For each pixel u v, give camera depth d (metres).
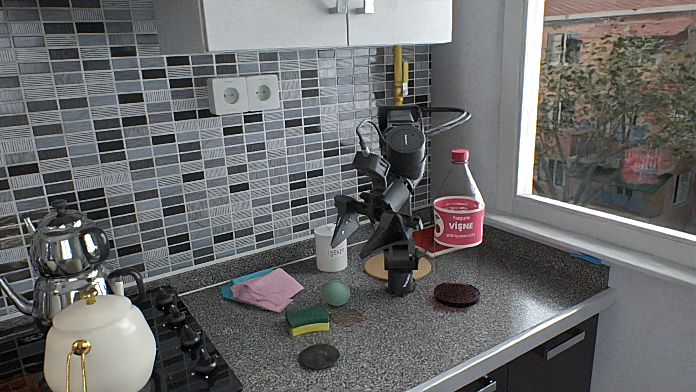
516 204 1.422
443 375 0.902
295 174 1.377
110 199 1.126
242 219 1.317
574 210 1.278
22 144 1.011
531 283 1.230
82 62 1.038
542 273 1.280
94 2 1.027
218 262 1.299
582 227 1.261
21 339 1.003
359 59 1.411
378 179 0.804
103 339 0.719
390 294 1.205
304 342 1.022
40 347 0.972
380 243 0.782
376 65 1.447
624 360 1.201
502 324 1.057
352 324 1.081
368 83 1.445
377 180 0.804
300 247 1.414
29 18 0.973
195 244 1.260
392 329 1.056
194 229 1.250
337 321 1.096
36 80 1.001
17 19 0.963
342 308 1.150
